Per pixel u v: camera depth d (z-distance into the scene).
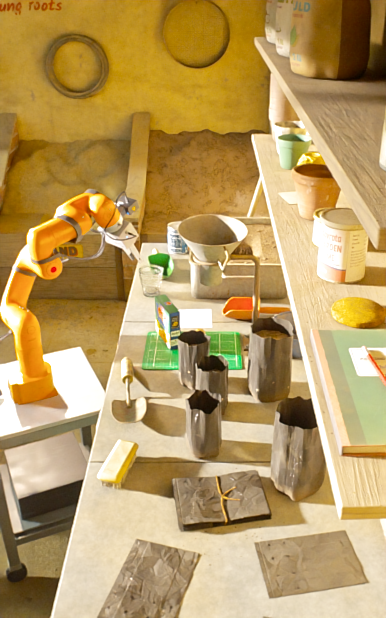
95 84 4.293
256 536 1.334
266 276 2.263
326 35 1.346
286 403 1.438
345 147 0.863
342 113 1.070
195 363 1.764
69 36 4.087
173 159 4.272
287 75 1.451
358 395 0.927
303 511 1.399
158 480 1.484
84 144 4.425
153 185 4.154
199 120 4.413
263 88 4.321
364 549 1.302
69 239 1.922
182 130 4.443
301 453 1.364
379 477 0.800
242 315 2.138
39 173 4.243
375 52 1.534
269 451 1.577
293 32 1.414
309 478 1.399
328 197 1.575
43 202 4.100
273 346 1.669
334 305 1.180
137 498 1.431
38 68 4.239
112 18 4.106
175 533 1.341
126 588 1.213
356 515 0.762
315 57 1.371
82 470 2.181
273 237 2.533
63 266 3.884
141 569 1.254
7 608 2.034
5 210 4.072
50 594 2.089
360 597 1.197
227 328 2.116
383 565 1.265
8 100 4.330
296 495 1.414
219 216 1.939
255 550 1.302
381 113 1.077
